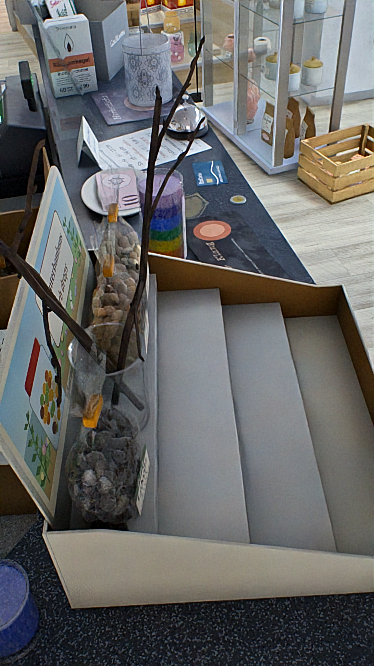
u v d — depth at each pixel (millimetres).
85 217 989
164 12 3969
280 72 2726
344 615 508
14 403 413
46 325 356
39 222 532
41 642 503
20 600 473
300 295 757
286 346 703
